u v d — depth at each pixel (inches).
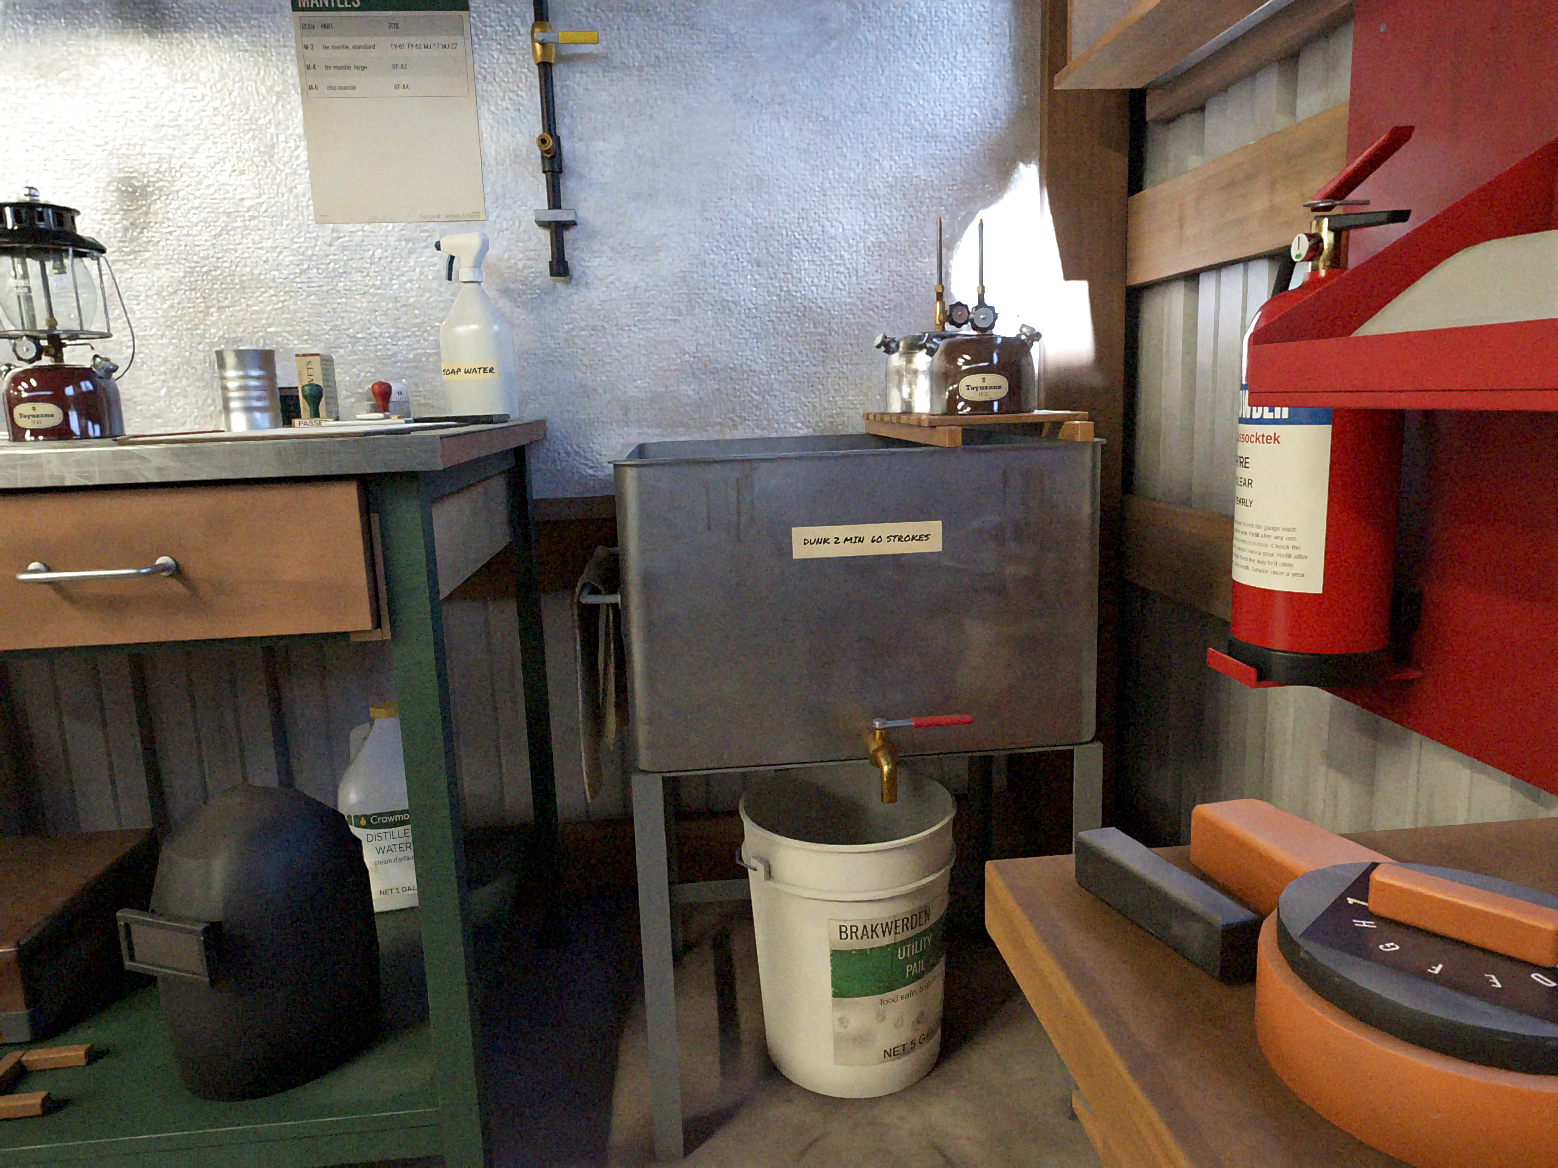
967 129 64.49
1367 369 27.42
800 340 65.74
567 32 59.24
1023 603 46.19
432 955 40.60
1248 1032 10.81
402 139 61.48
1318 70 47.92
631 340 64.76
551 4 61.05
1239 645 40.96
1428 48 38.31
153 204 60.88
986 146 64.78
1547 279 25.76
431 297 63.22
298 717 72.74
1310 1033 9.57
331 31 60.13
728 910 72.99
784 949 52.67
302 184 61.45
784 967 52.97
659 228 63.78
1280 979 10.00
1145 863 12.75
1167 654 66.19
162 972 41.14
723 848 75.81
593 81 61.99
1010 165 65.11
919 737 46.81
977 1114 51.60
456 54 60.97
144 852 57.01
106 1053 46.36
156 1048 46.60
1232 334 56.50
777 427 66.54
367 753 58.07
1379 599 38.49
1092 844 13.42
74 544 36.00
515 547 65.89
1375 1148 9.10
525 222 62.99
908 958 51.90
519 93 61.72
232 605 36.86
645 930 47.16
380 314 63.11
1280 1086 9.97
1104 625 69.78
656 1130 48.95
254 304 62.34
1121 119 64.19
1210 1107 9.72
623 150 62.81
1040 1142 49.54
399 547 37.80
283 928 42.21
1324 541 37.94
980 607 46.03
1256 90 53.13
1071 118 63.90
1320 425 37.34
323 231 62.00
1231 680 58.54
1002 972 64.02
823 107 63.47
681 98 62.61
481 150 62.06
